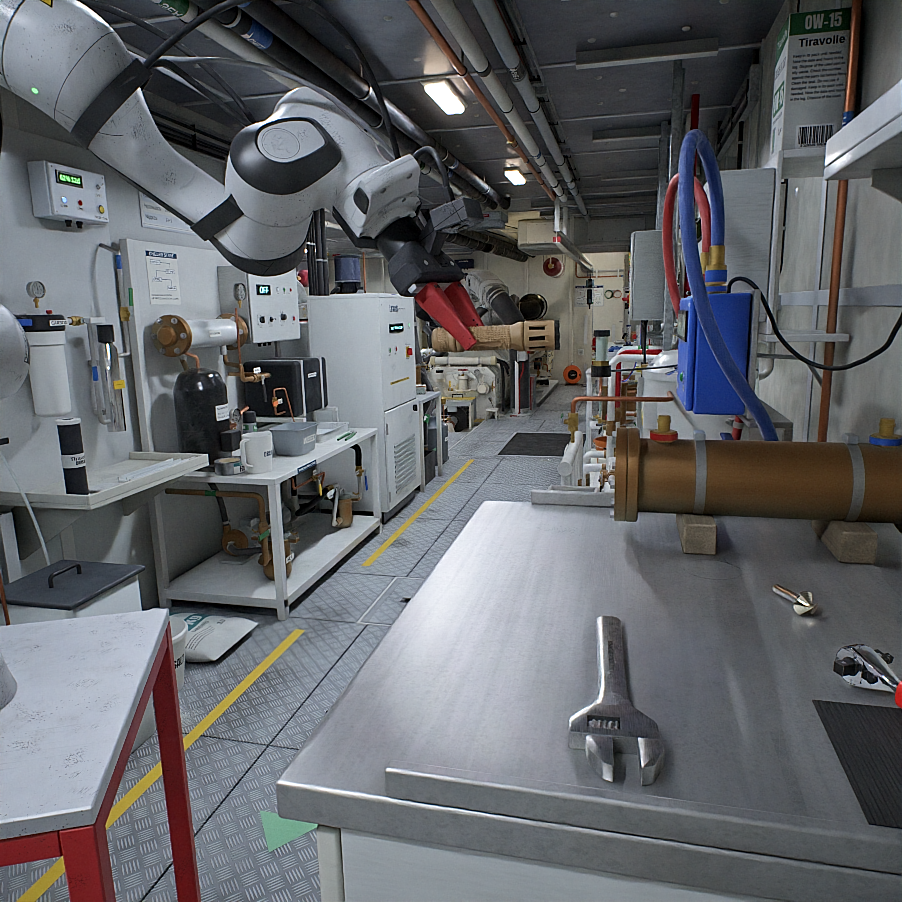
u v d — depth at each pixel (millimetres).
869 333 1292
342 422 3731
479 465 5495
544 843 432
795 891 398
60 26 658
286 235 762
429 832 451
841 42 1353
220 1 1796
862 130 668
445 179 730
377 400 3874
